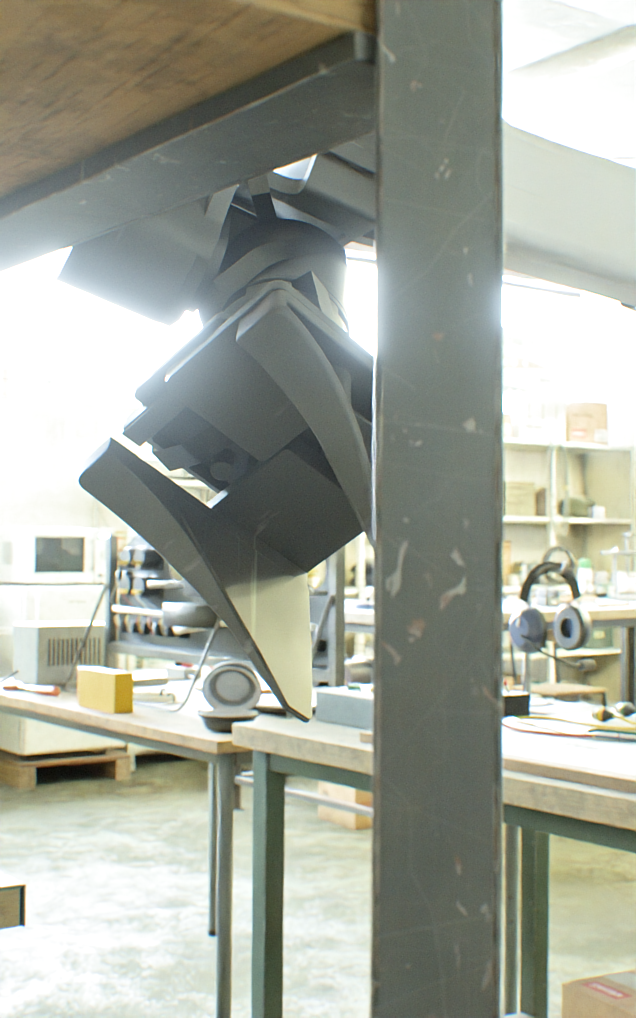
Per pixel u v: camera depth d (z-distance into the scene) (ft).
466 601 0.995
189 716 10.073
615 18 17.423
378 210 0.961
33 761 22.376
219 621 10.341
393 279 0.964
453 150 1.000
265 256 1.857
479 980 0.994
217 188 1.319
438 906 0.973
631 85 19.897
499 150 1.027
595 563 32.459
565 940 13.695
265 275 1.848
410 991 0.956
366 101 1.055
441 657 0.980
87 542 23.422
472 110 1.012
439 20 0.996
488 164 1.020
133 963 12.859
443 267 0.991
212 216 1.848
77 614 22.793
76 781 22.850
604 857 17.422
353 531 1.786
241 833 18.796
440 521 0.983
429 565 0.976
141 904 15.002
